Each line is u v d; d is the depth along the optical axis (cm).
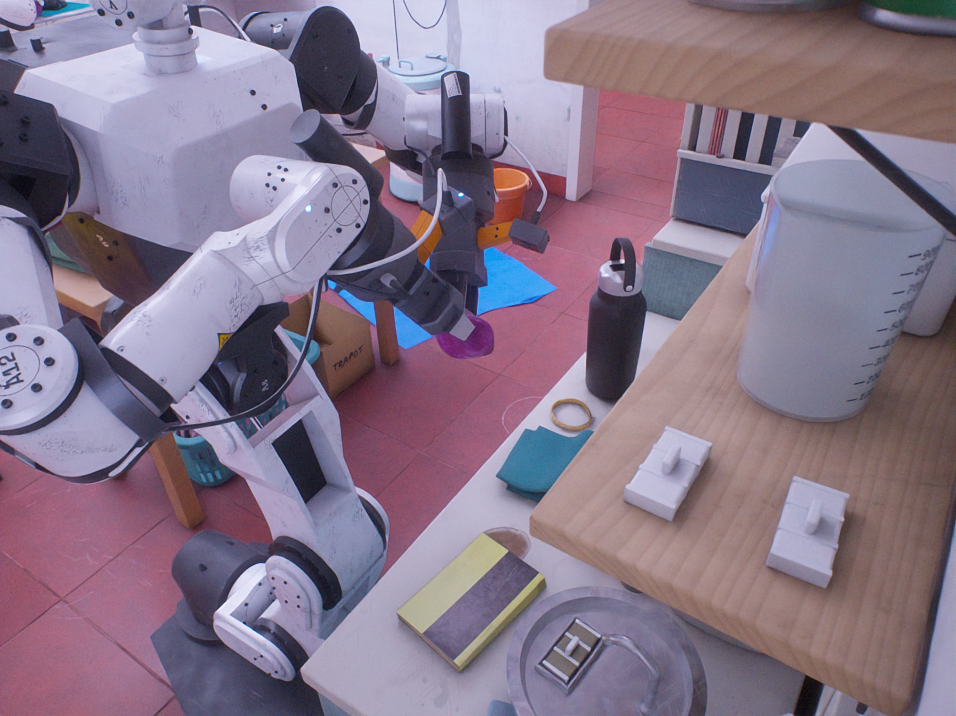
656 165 391.4
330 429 109.9
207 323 56.3
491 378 250.3
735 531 43.4
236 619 143.3
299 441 111.0
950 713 29.8
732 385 54.2
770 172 124.5
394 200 366.3
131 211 72.9
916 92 22.3
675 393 53.6
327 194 59.2
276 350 105.7
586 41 27.2
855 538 42.8
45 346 50.3
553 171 358.6
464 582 93.2
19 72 75.8
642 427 50.8
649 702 72.6
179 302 55.6
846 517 44.1
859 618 38.7
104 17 70.1
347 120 108.3
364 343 247.9
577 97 330.0
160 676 167.5
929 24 24.8
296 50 87.8
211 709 143.4
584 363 131.7
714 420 51.2
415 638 89.1
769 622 38.7
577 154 345.0
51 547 198.0
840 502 43.5
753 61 24.4
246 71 78.9
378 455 222.0
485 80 353.7
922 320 57.2
